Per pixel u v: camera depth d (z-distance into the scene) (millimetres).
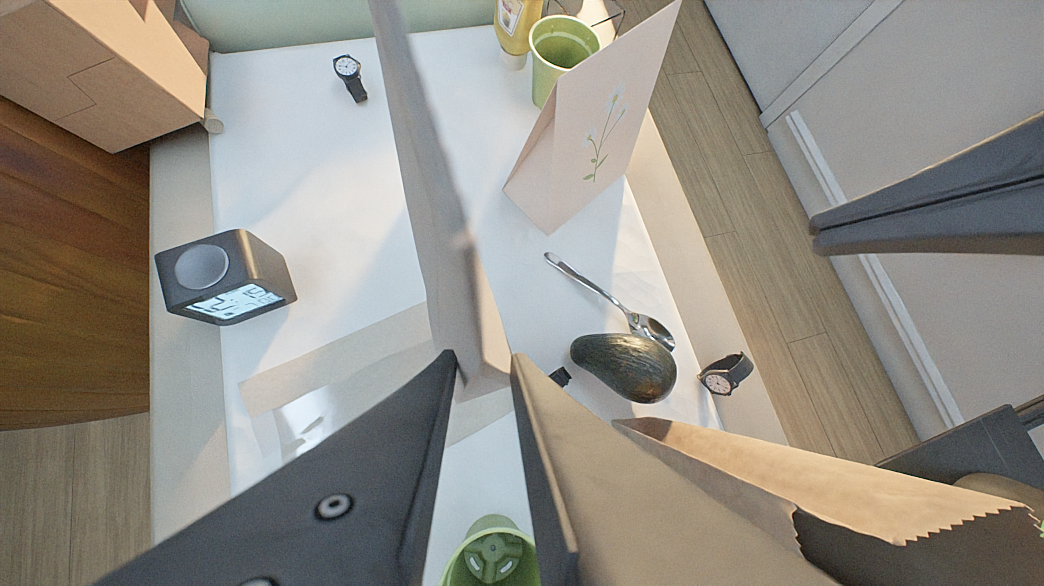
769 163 1406
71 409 504
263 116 442
